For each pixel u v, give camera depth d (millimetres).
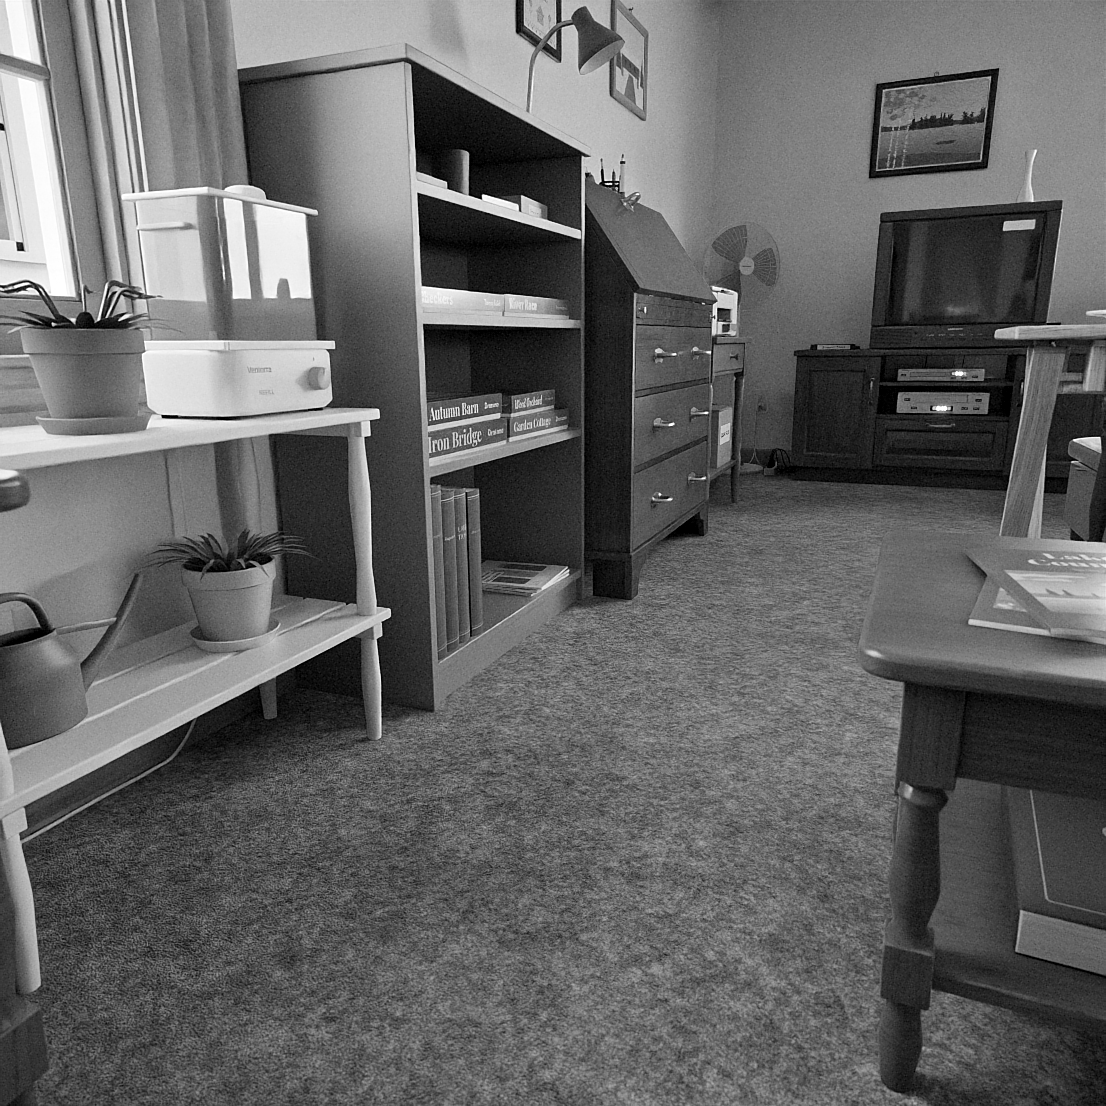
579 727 1490
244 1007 874
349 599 1575
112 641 1074
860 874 1078
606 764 1359
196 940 972
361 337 1441
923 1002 735
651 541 2343
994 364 4096
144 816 1226
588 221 2051
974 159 3940
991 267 3565
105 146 1251
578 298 2041
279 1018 859
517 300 1791
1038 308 3527
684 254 2742
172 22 1255
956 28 3868
